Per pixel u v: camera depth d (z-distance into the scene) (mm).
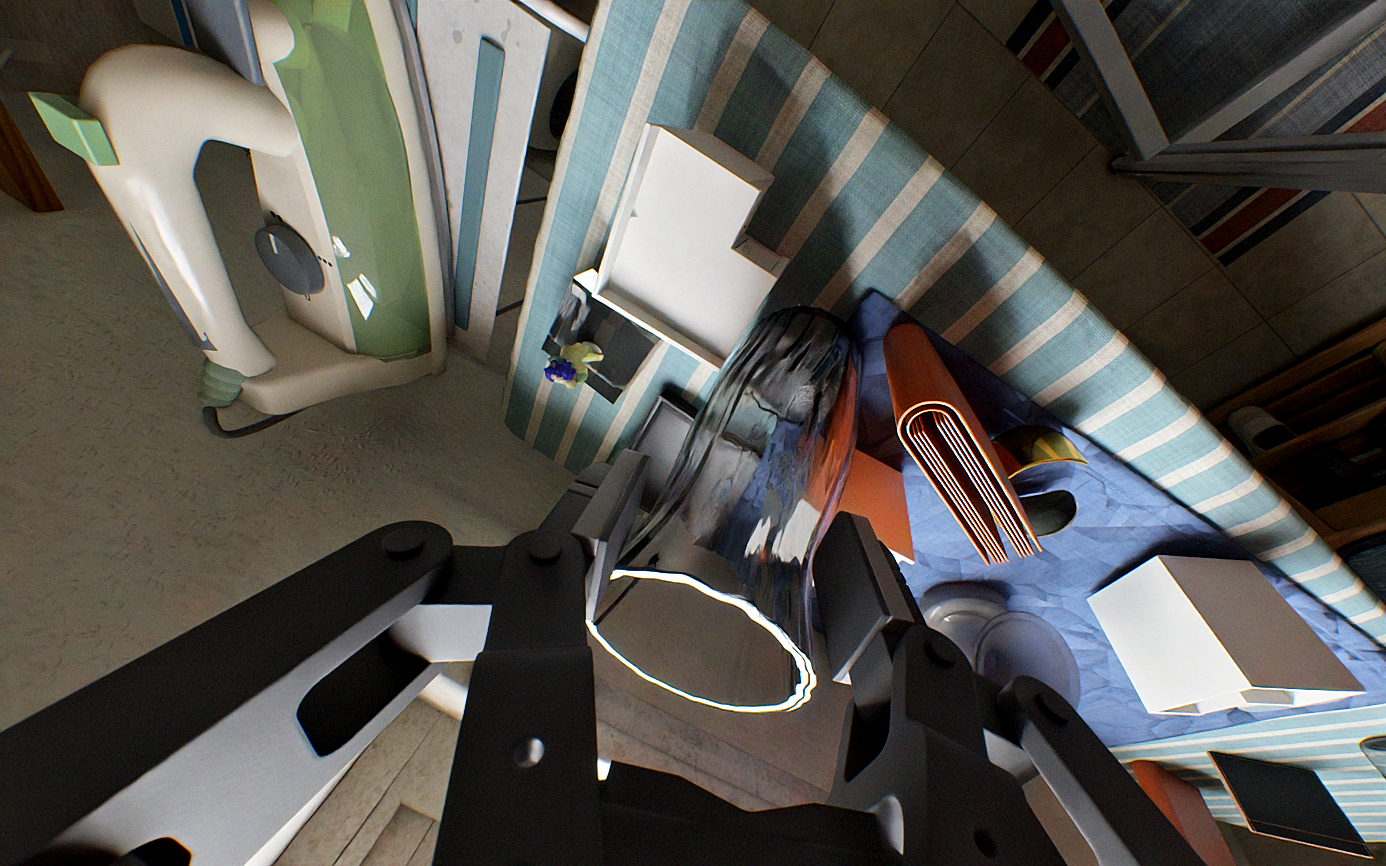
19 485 222
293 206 217
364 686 52
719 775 323
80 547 222
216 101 159
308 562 281
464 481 383
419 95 224
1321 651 203
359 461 342
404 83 215
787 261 213
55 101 131
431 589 52
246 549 266
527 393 347
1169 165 579
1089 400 221
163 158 154
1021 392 230
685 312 179
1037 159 764
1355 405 839
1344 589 243
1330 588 245
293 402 265
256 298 377
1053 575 303
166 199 162
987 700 64
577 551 62
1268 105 622
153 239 169
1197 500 236
